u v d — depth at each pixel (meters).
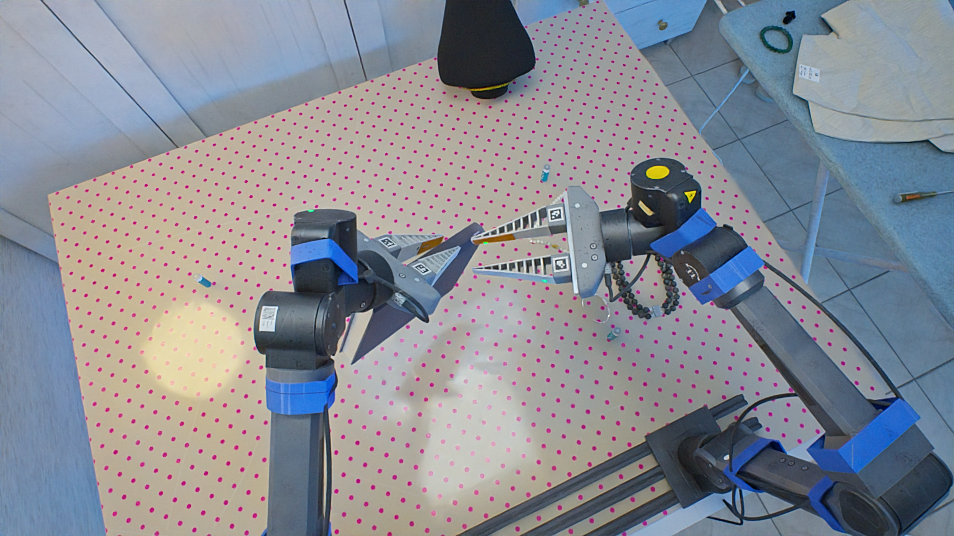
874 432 0.476
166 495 0.890
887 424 0.478
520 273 0.635
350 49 1.236
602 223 0.605
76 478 1.259
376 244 0.599
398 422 0.932
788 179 1.925
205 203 1.093
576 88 1.196
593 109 1.175
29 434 1.173
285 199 1.095
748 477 0.694
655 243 0.590
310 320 0.415
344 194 1.099
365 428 0.929
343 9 1.131
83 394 0.952
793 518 1.517
